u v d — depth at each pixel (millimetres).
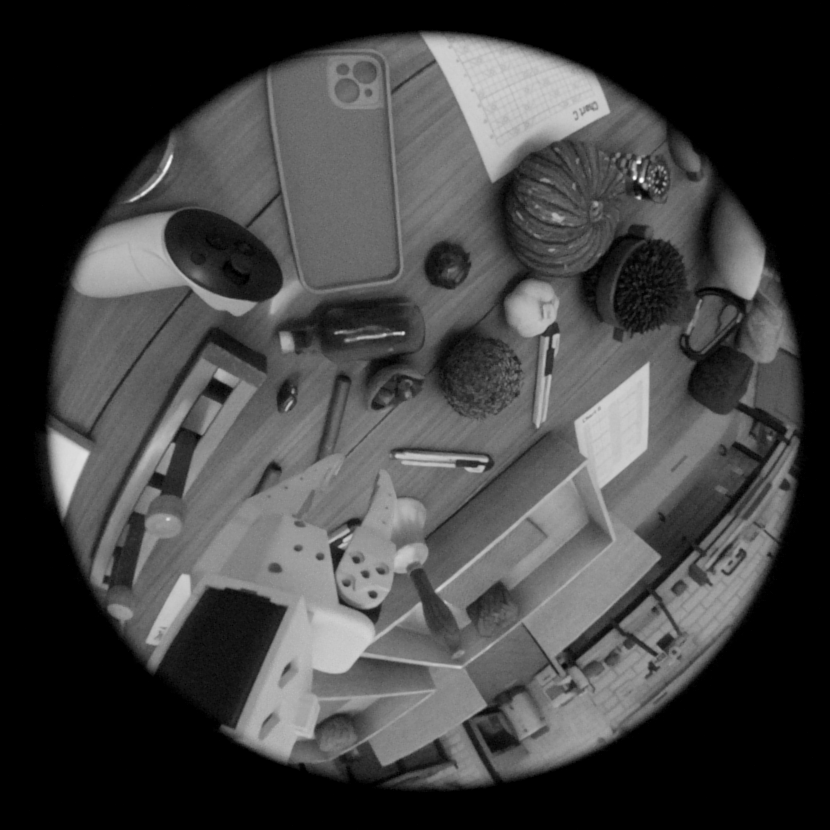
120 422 215
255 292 178
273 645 72
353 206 213
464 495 416
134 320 192
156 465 209
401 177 218
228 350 199
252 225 197
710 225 354
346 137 191
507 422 384
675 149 284
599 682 1877
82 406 197
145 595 291
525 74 209
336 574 110
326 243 218
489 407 271
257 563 100
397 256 240
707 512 2036
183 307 202
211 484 269
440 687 831
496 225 264
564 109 234
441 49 182
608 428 483
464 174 234
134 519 214
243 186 184
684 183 323
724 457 2136
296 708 83
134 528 207
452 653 259
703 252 392
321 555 113
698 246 382
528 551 519
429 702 822
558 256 238
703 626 1697
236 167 177
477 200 247
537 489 384
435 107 203
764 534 1725
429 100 199
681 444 1947
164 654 65
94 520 235
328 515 339
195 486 263
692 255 385
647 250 268
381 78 179
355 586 107
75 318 172
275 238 206
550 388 387
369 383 265
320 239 215
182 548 285
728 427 1817
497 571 514
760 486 1464
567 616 793
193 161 165
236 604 79
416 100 197
